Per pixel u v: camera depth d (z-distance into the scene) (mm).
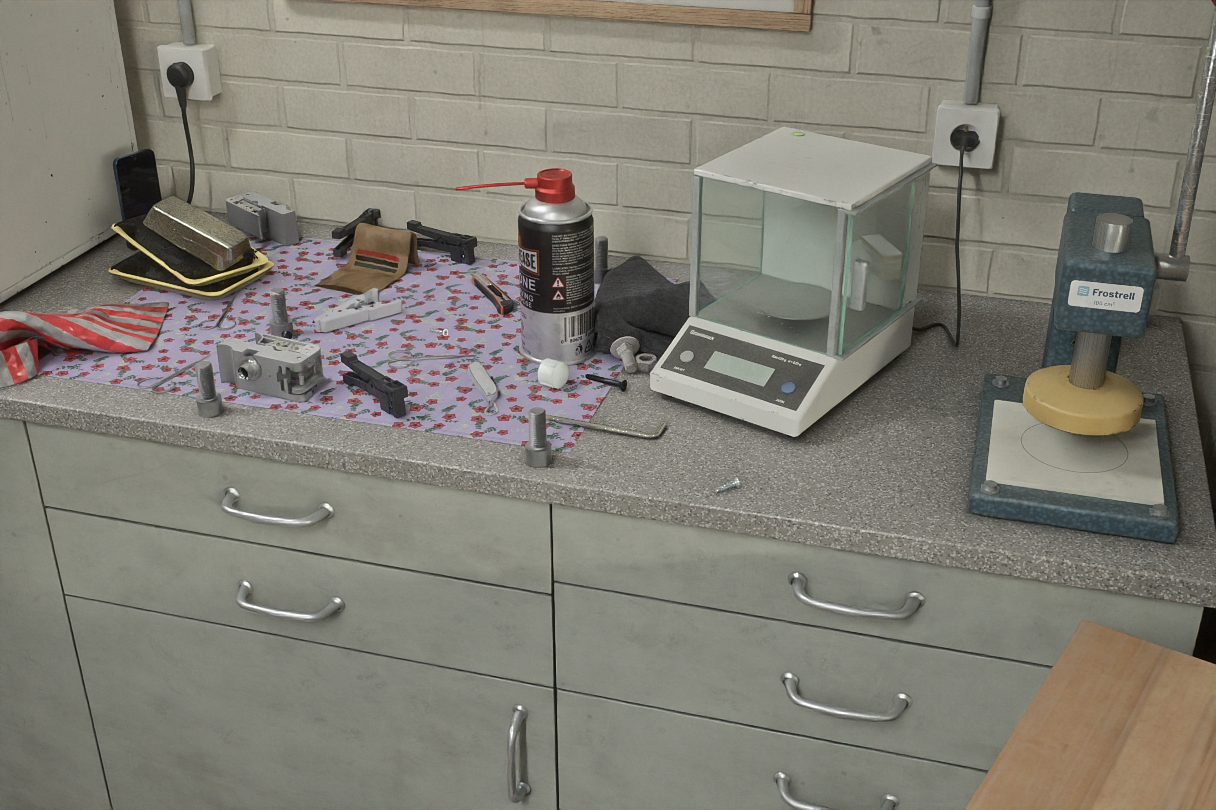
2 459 1805
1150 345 1854
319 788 1921
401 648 1757
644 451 1609
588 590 1630
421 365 1803
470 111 2096
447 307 1964
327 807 1934
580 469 1573
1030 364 1805
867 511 1495
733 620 1590
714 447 1617
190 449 1705
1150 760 1114
